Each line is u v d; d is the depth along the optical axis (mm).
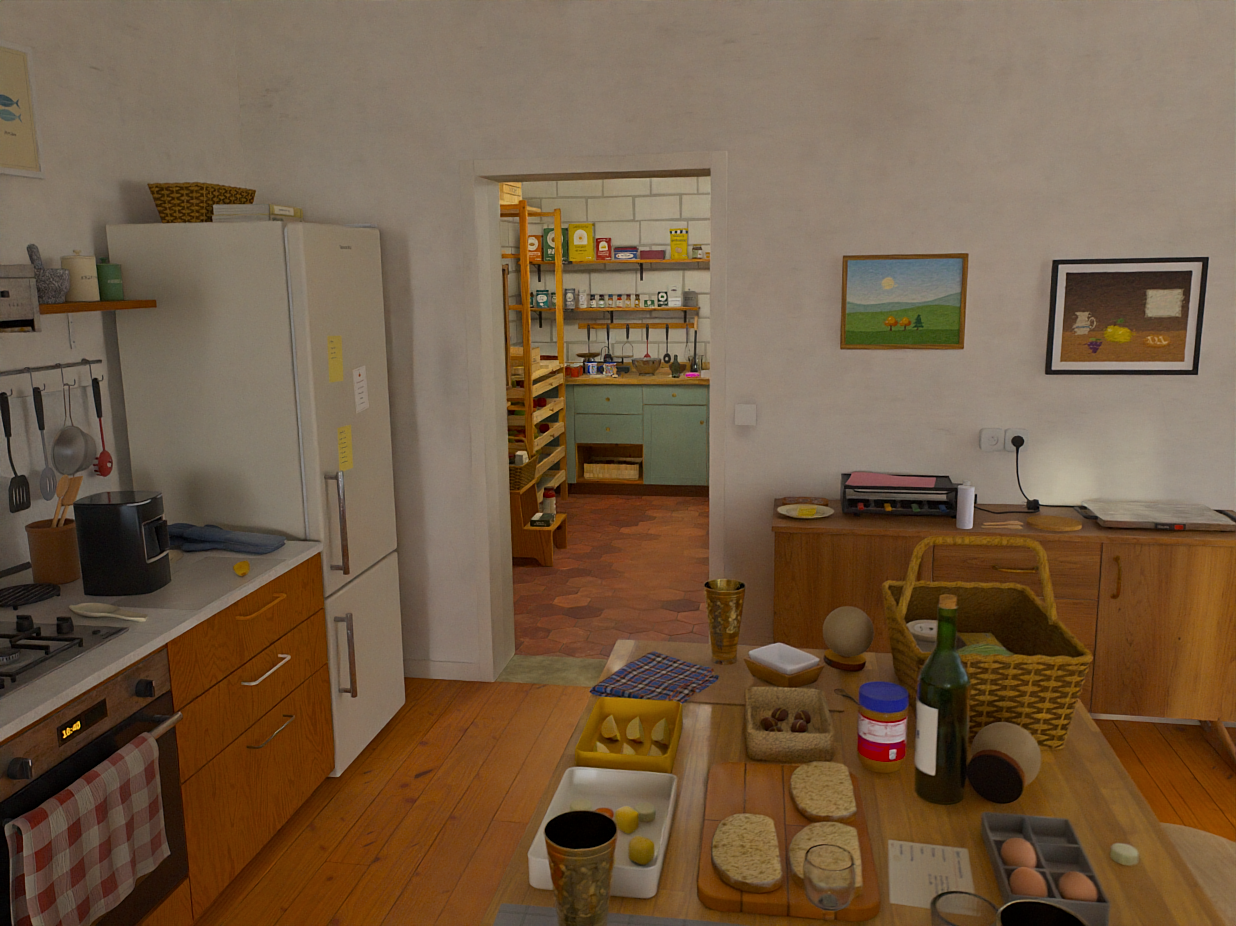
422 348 4066
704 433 7481
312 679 3160
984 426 3742
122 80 3327
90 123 3181
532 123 3828
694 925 1253
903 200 3648
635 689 1921
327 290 3244
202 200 3282
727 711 1853
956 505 3561
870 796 1551
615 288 7997
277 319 3135
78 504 2640
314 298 3158
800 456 3880
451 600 4245
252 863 2988
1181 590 3310
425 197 3951
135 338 3230
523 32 3773
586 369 7778
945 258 3640
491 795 3349
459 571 4215
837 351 3785
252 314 3146
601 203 7895
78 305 2793
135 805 2203
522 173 3854
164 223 3144
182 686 2489
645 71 3722
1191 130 3450
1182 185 3485
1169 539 3277
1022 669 1649
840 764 1579
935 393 3751
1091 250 3571
